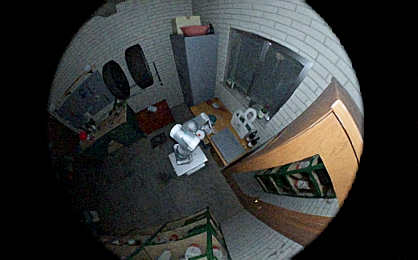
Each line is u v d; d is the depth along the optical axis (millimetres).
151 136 2139
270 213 484
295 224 220
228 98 1465
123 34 718
